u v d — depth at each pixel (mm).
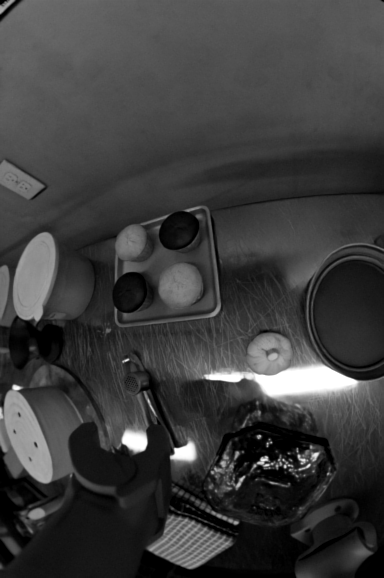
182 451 289
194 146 302
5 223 414
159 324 340
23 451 276
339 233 268
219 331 307
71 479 102
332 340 248
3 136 181
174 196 439
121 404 339
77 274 357
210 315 299
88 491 94
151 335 342
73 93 164
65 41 79
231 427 274
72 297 353
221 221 336
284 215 303
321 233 279
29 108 158
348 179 343
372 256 236
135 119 236
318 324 259
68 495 87
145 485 102
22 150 228
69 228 513
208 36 111
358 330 235
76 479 103
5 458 340
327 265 261
